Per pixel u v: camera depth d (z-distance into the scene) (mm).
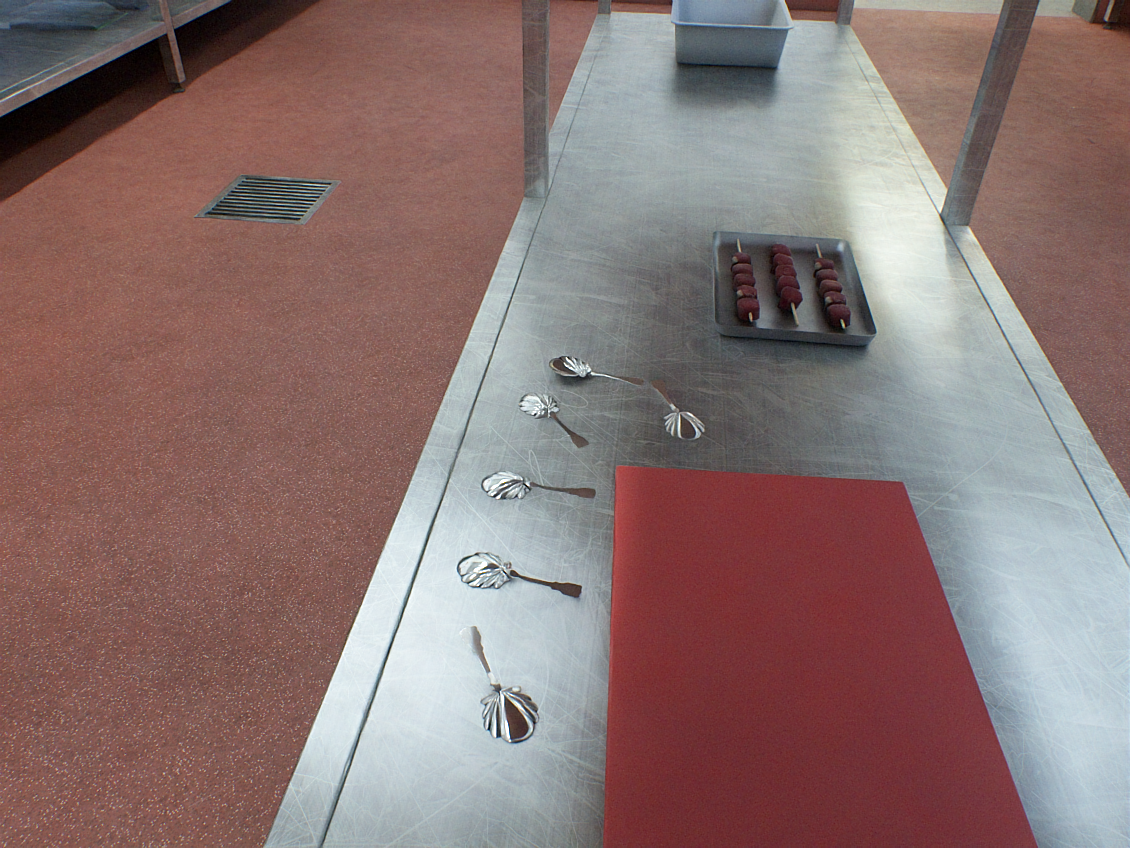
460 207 1950
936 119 2494
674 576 789
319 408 1339
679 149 1700
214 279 1664
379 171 2113
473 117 2445
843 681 701
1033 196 2052
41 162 2126
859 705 683
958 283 1273
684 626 743
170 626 999
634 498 872
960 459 948
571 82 2046
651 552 812
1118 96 2700
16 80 1991
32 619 1004
